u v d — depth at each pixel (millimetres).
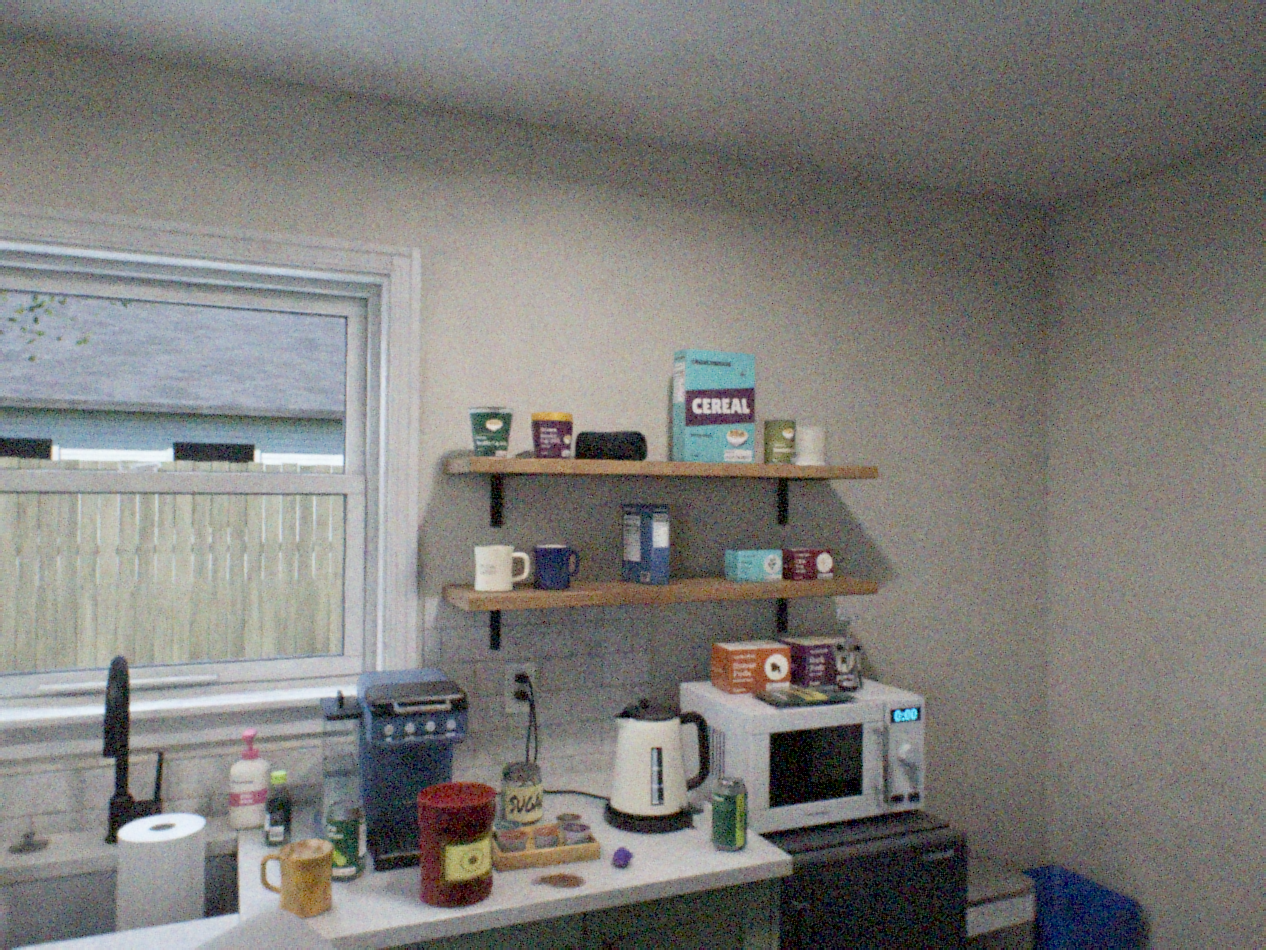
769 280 2451
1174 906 2429
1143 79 1945
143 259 1905
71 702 1870
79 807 1806
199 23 1744
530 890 1551
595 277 2257
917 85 1983
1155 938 2477
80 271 1911
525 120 2187
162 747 1874
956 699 2678
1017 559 2777
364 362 2145
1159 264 2496
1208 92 2005
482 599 1882
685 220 2356
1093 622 2670
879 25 1731
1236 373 2300
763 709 1959
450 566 2109
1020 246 2799
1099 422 2661
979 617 2716
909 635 2615
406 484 2062
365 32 1773
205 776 1894
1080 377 2723
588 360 2247
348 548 2093
